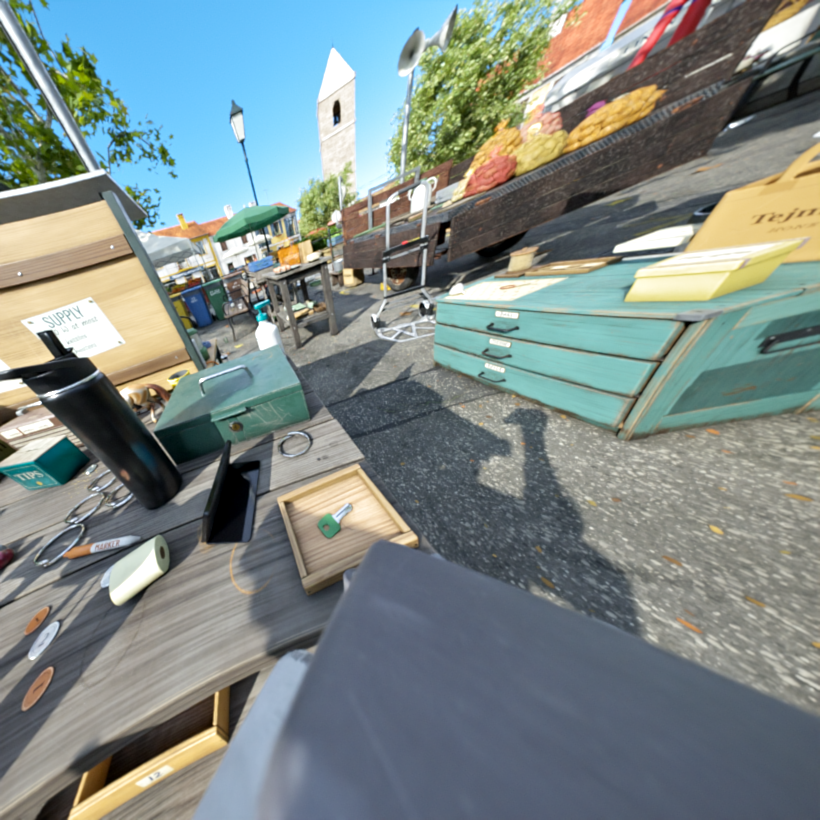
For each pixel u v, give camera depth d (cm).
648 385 91.0
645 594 71.9
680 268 82.3
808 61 435.3
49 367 27.4
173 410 48.5
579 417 110.2
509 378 123.1
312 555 26.9
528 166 238.4
